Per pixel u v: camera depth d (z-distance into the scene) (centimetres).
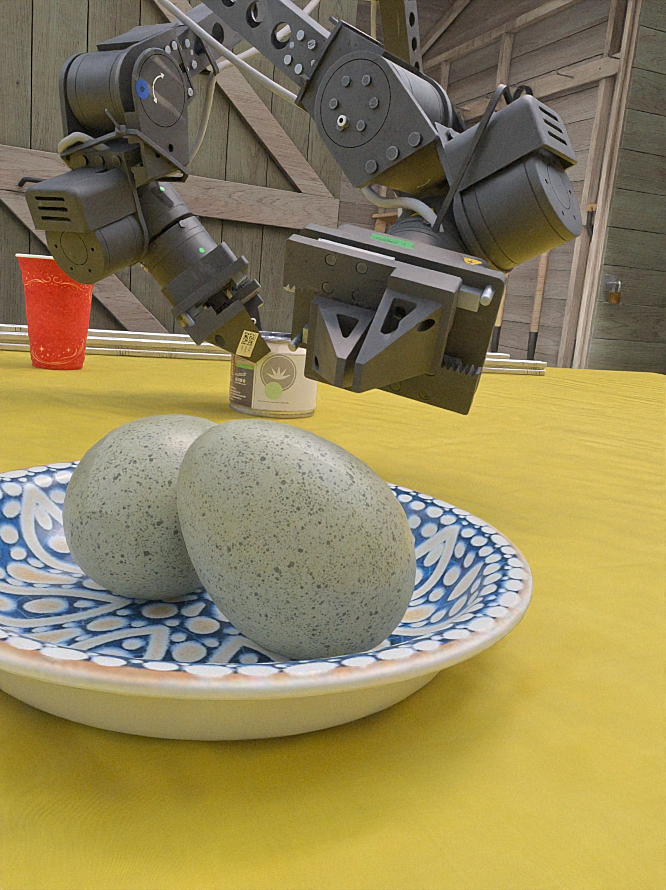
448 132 43.1
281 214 198.9
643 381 123.2
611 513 43.0
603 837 16.7
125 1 169.8
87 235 55.2
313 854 15.5
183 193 183.9
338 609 19.7
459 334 39.2
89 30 167.2
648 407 91.0
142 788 16.9
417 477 47.0
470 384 38.7
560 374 122.0
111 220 55.6
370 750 19.1
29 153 164.2
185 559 23.1
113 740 18.5
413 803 17.3
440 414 71.7
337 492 20.0
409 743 19.5
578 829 16.9
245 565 19.5
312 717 18.5
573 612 28.7
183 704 17.3
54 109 166.9
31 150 164.3
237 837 15.7
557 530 38.8
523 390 96.3
